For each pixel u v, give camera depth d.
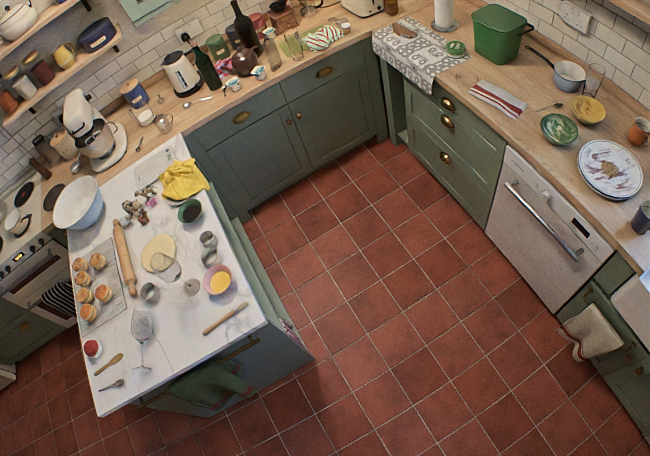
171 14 1.868
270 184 2.451
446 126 1.777
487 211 1.912
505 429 1.642
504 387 1.742
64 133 1.873
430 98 1.810
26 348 2.321
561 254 1.452
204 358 1.229
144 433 2.021
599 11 1.177
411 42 1.757
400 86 2.196
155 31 1.895
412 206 2.364
